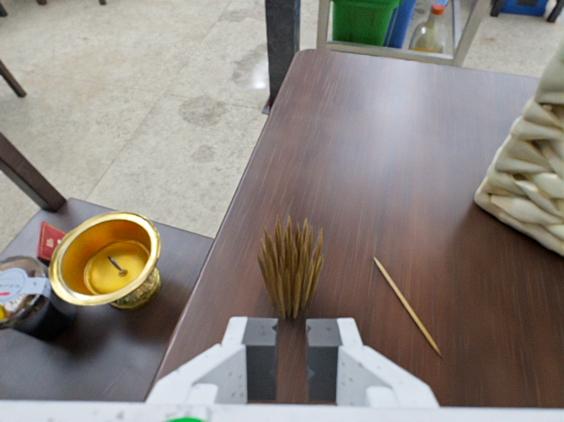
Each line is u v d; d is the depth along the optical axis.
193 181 1.232
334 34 1.371
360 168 0.246
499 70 1.593
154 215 1.150
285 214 0.224
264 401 0.164
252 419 0.058
